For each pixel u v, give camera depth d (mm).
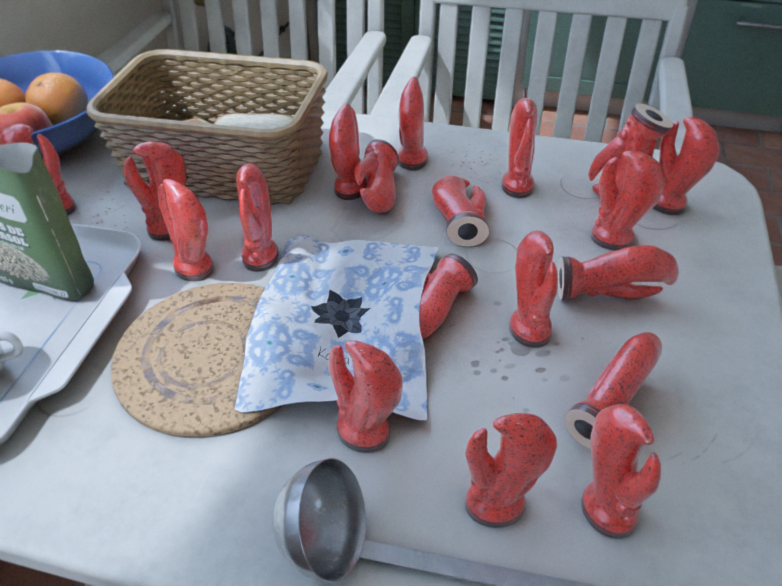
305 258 757
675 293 722
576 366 654
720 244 778
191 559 524
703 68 2200
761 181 2127
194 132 777
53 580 1268
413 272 716
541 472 497
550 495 558
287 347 651
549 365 655
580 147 926
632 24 2173
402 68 1284
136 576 516
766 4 2032
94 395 639
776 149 2254
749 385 634
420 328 660
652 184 709
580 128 2367
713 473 570
